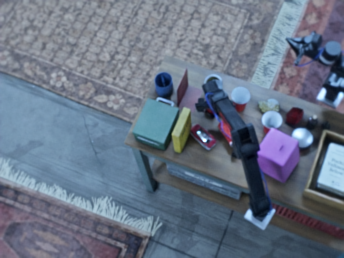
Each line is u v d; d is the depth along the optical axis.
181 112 2.311
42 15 3.487
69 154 3.082
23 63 3.345
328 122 2.228
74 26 3.437
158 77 2.313
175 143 2.143
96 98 3.215
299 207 2.114
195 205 2.917
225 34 3.346
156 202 2.936
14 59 3.361
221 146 2.237
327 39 3.289
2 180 3.037
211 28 3.370
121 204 2.943
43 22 3.464
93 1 3.509
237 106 2.241
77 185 3.003
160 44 3.344
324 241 2.583
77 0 3.520
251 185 1.926
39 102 3.231
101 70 3.292
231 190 2.608
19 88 3.279
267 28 3.346
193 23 3.393
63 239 2.879
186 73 2.242
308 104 2.292
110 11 3.468
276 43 3.299
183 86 2.267
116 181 2.999
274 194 2.140
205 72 2.384
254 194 1.949
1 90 3.280
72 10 3.489
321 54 2.049
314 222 2.514
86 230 2.892
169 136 2.220
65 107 3.207
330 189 2.093
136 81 3.247
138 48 3.341
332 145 2.126
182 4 3.457
